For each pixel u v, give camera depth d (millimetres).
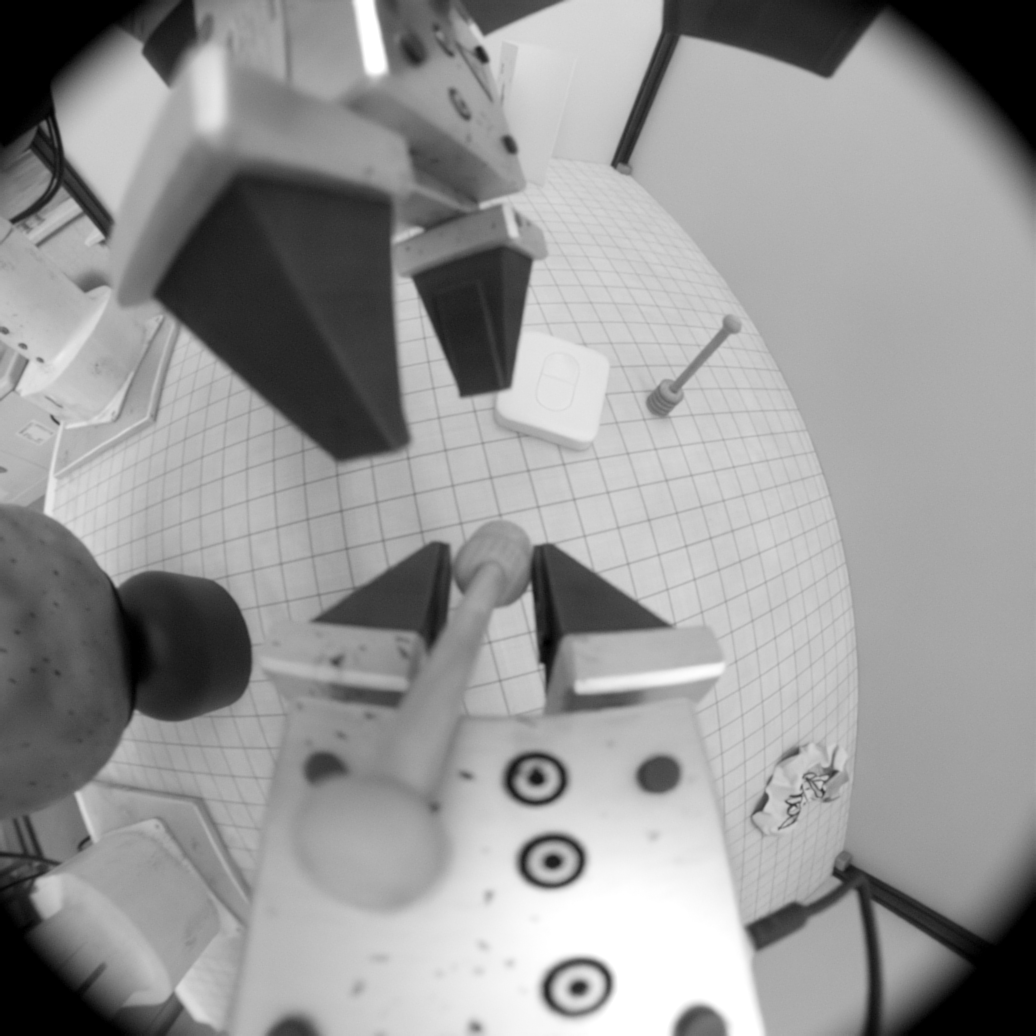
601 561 232
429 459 231
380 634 60
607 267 296
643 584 232
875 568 227
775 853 192
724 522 251
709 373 281
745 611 239
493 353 82
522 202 311
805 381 274
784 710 226
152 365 202
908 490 179
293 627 58
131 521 186
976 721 95
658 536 240
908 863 107
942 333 107
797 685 232
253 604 195
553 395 234
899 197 85
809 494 273
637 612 74
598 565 231
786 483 270
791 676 233
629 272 299
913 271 107
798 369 277
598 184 349
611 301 283
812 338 243
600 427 252
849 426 234
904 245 103
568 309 273
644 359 272
